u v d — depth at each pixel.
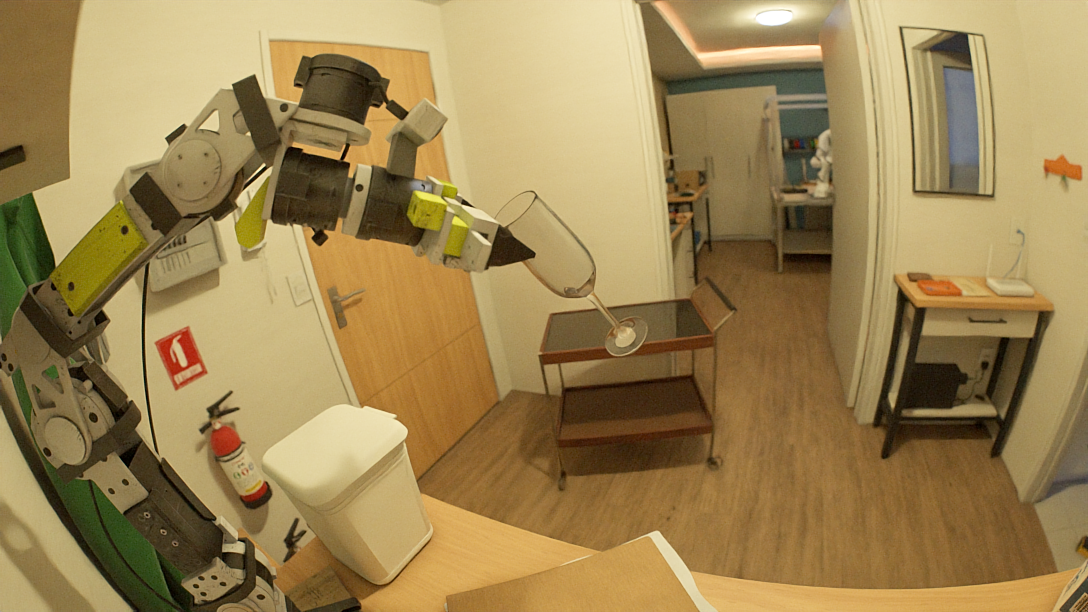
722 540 1.343
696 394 1.866
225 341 1.133
